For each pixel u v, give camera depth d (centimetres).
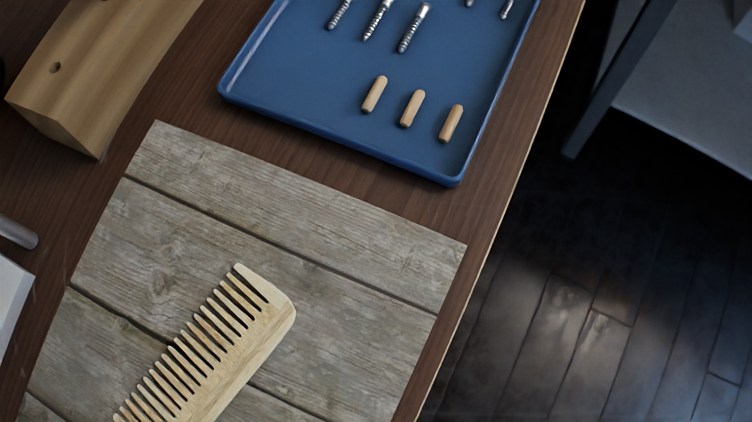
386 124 39.4
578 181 120.0
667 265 116.0
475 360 111.9
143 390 35.2
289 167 39.1
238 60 39.8
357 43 40.9
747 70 102.0
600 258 116.3
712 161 121.6
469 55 40.7
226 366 35.5
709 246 117.0
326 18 41.5
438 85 40.1
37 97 33.1
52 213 38.5
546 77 40.8
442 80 40.2
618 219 118.2
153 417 34.8
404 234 38.0
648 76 100.6
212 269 37.5
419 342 36.5
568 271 115.7
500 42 41.0
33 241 37.4
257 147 39.5
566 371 111.4
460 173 37.3
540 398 110.2
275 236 37.9
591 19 129.8
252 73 40.4
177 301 37.0
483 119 38.3
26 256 37.8
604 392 110.4
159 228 38.1
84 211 38.5
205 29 41.9
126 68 37.5
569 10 42.3
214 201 38.5
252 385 35.8
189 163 39.1
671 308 114.0
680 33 103.5
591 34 128.7
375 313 36.9
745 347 112.0
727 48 103.1
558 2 42.5
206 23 42.0
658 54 101.9
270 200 38.5
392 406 35.6
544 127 122.7
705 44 103.1
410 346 36.4
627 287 115.0
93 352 36.2
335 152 39.4
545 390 110.6
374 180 38.9
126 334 36.5
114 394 35.6
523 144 39.5
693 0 105.9
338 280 37.3
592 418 109.3
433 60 40.6
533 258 116.3
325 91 40.0
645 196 119.4
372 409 35.6
